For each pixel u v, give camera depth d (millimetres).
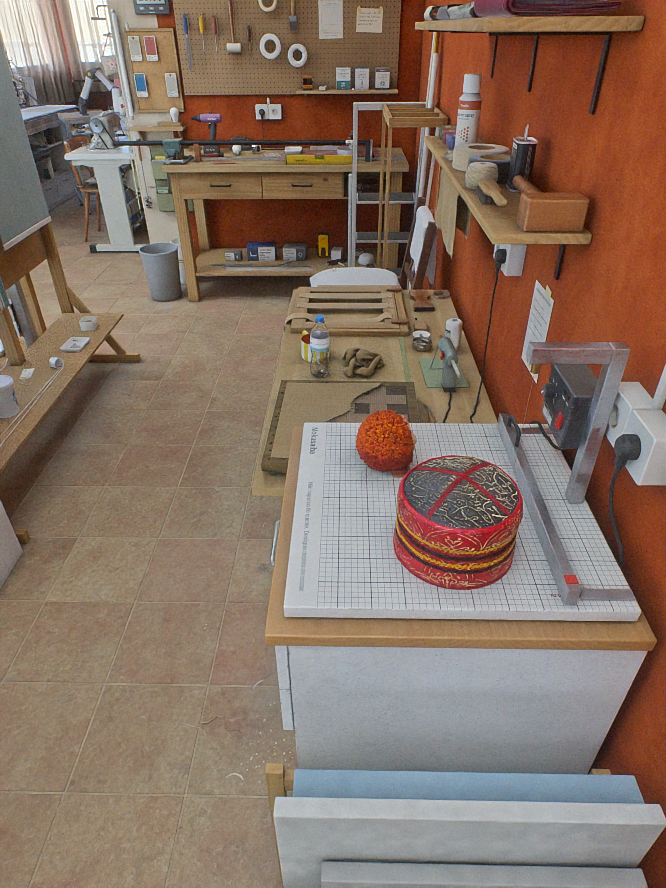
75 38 8567
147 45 3766
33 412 2397
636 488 958
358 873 809
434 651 888
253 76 3857
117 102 4617
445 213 1931
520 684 932
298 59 3797
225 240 4495
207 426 2854
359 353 1934
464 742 1036
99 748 1580
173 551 2173
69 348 2825
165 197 4263
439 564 873
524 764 1076
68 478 2530
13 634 1880
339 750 1061
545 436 1198
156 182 4260
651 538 910
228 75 3856
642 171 945
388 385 1759
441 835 779
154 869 1352
